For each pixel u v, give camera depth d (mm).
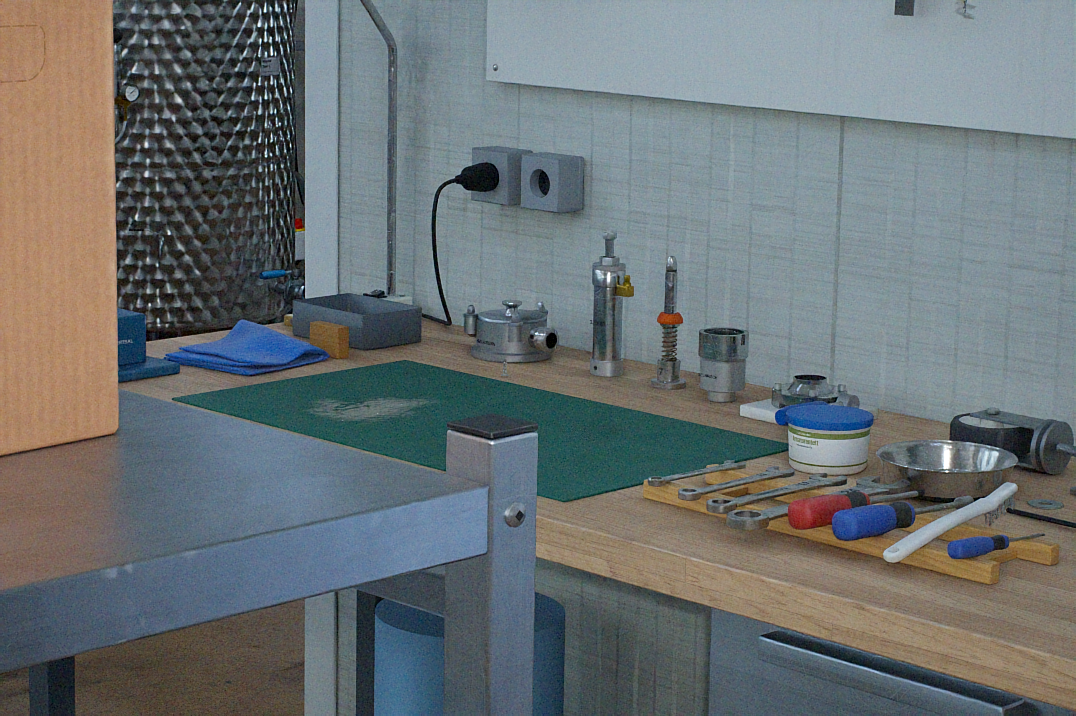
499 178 3464
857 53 3035
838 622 2272
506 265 3553
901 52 2988
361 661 3744
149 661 4931
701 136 3261
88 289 1134
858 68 3036
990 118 2909
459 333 3551
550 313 3500
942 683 2221
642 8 3275
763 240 3205
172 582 960
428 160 3640
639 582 2446
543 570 3575
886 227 3063
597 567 2485
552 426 2942
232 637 5096
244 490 1058
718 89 3199
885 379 3095
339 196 3795
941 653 2193
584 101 3404
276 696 4735
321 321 3381
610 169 3383
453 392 3126
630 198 3362
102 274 1139
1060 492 2679
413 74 3643
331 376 3212
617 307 3249
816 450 2730
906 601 2258
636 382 3226
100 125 1126
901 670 2256
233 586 982
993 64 2897
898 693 2240
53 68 1102
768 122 3175
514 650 1103
